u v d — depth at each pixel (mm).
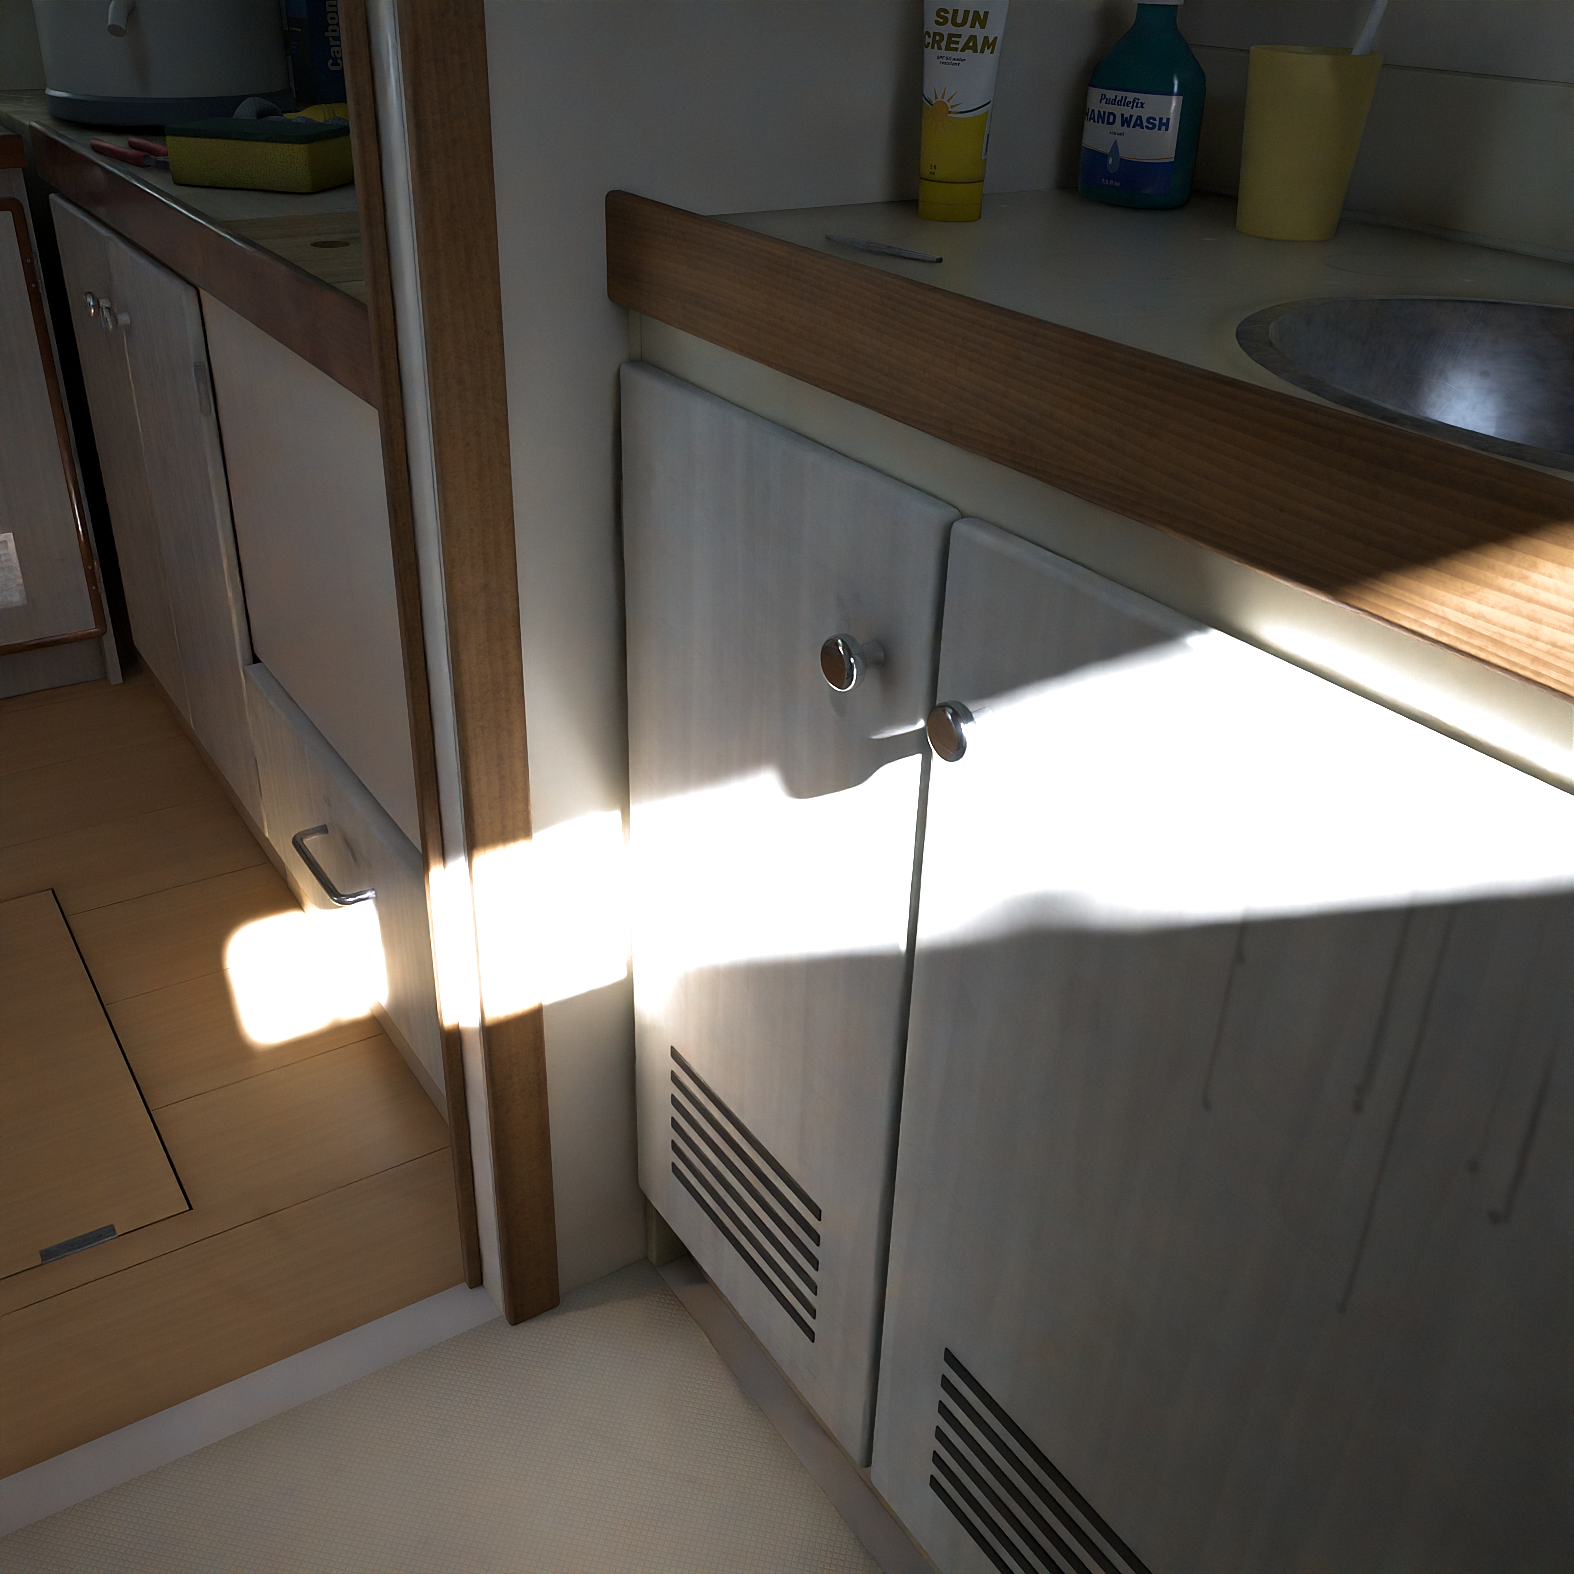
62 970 1658
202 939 1713
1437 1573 603
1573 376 760
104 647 2231
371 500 1191
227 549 1590
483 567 948
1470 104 909
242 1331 1245
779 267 769
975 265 826
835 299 736
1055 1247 769
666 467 910
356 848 1421
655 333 918
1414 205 955
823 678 821
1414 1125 558
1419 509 499
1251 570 582
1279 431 538
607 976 1161
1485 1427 565
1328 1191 602
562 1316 1264
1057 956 710
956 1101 813
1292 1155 614
